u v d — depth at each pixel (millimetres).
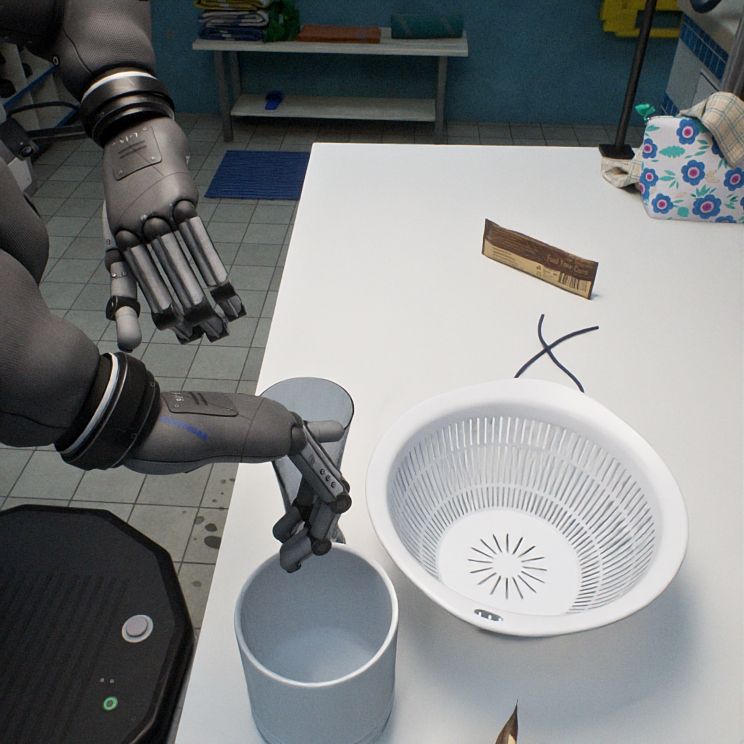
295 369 908
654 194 1207
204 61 3442
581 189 1306
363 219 1214
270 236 2646
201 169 3090
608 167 1338
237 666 606
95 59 501
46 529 1303
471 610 511
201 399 421
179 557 1562
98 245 2589
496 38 3295
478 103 3482
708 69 1870
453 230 1186
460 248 1141
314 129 3444
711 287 1058
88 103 502
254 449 416
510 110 3493
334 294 1039
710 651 618
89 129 536
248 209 2809
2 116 2840
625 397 870
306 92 3502
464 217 1221
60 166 3105
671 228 1196
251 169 3068
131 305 483
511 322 988
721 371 909
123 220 474
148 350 2121
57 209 2800
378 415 843
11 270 356
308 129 3443
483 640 625
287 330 971
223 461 417
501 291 1047
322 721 495
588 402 681
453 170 1366
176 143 504
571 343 952
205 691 589
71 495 1694
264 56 3410
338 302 1023
